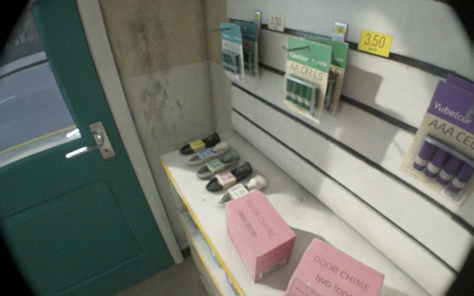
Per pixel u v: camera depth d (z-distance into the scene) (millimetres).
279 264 399
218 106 911
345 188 459
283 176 610
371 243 435
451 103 191
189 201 547
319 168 506
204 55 820
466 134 187
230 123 871
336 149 437
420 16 239
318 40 342
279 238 357
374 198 396
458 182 197
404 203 346
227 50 514
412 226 344
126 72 697
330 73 350
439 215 298
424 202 315
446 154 202
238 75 519
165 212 1111
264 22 480
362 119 366
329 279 300
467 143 189
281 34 452
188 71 816
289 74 375
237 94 690
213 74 848
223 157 651
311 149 497
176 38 733
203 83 876
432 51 243
